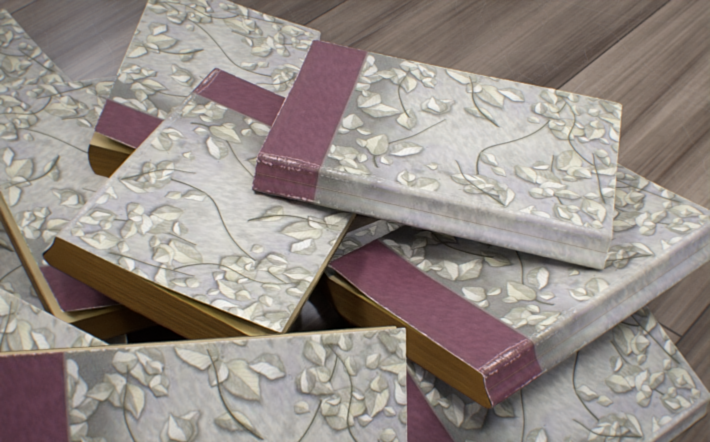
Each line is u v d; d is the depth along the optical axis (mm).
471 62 804
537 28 837
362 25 834
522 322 502
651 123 760
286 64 676
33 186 562
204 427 443
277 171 536
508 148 563
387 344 466
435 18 843
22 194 555
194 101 587
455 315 511
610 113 590
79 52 805
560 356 500
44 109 611
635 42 829
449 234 533
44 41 815
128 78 611
